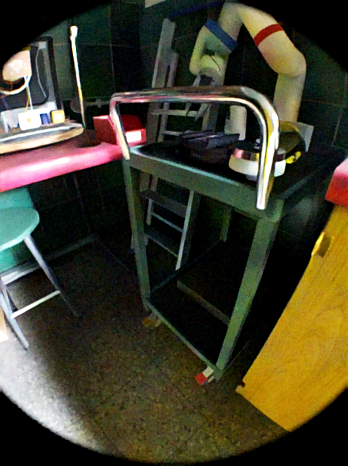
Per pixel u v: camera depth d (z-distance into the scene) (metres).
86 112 1.063
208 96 0.246
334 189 0.228
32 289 1.123
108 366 0.796
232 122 0.673
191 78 0.951
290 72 0.468
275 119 0.211
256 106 0.212
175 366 0.802
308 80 0.616
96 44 0.934
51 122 0.632
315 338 0.356
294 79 0.510
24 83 0.556
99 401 0.684
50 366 0.779
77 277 1.211
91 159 0.516
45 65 0.695
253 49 0.697
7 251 1.060
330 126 0.629
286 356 0.430
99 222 1.416
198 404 0.682
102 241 1.263
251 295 0.389
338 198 0.229
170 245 1.122
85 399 0.685
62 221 1.228
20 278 1.170
